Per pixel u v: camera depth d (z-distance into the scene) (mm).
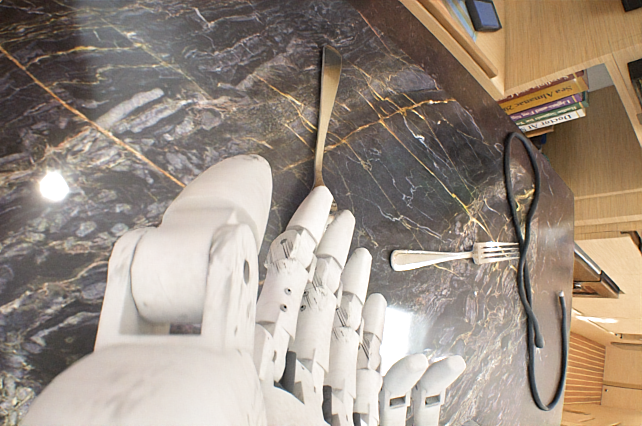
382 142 323
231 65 237
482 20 534
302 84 273
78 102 178
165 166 205
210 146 223
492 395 398
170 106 210
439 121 384
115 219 185
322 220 138
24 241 158
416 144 354
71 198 173
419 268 336
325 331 117
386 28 350
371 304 163
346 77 303
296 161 262
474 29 539
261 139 246
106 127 186
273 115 254
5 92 156
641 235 847
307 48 280
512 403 428
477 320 390
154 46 206
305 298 126
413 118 355
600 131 859
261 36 255
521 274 453
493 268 423
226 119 231
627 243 816
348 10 315
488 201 432
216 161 224
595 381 3165
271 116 253
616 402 3144
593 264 1061
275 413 72
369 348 143
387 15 354
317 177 259
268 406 72
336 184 284
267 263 117
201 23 226
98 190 181
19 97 160
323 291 126
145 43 203
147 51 203
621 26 437
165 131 207
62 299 166
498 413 404
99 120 184
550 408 494
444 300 355
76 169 176
